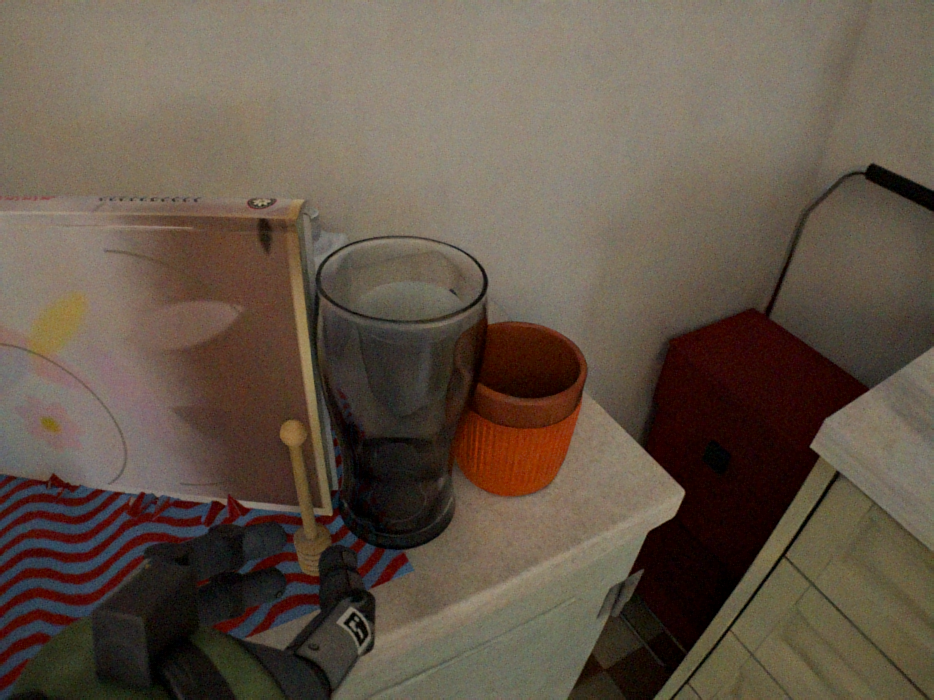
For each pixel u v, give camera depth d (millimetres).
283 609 301
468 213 635
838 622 465
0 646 259
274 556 328
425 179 586
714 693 639
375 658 301
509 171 631
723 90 722
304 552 305
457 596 317
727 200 854
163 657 125
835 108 872
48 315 270
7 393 304
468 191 619
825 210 956
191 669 123
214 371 289
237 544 241
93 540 320
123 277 257
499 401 320
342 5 452
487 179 623
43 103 378
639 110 672
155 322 272
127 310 268
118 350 282
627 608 1230
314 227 420
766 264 1017
